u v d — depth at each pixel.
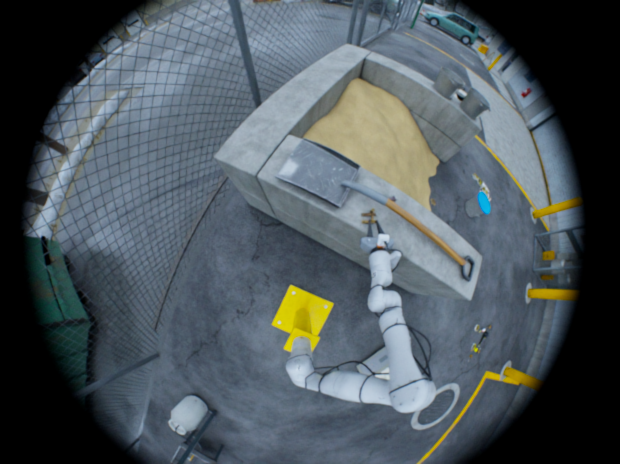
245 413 1.237
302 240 1.580
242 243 1.577
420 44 2.781
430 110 1.252
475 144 1.870
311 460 1.048
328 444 1.126
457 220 1.614
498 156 1.865
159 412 1.125
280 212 1.280
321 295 1.497
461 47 3.555
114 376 0.639
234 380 1.329
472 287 0.721
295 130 0.940
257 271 1.534
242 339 1.421
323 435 1.168
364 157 1.268
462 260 0.709
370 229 0.703
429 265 0.751
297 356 0.596
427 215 0.796
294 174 0.800
